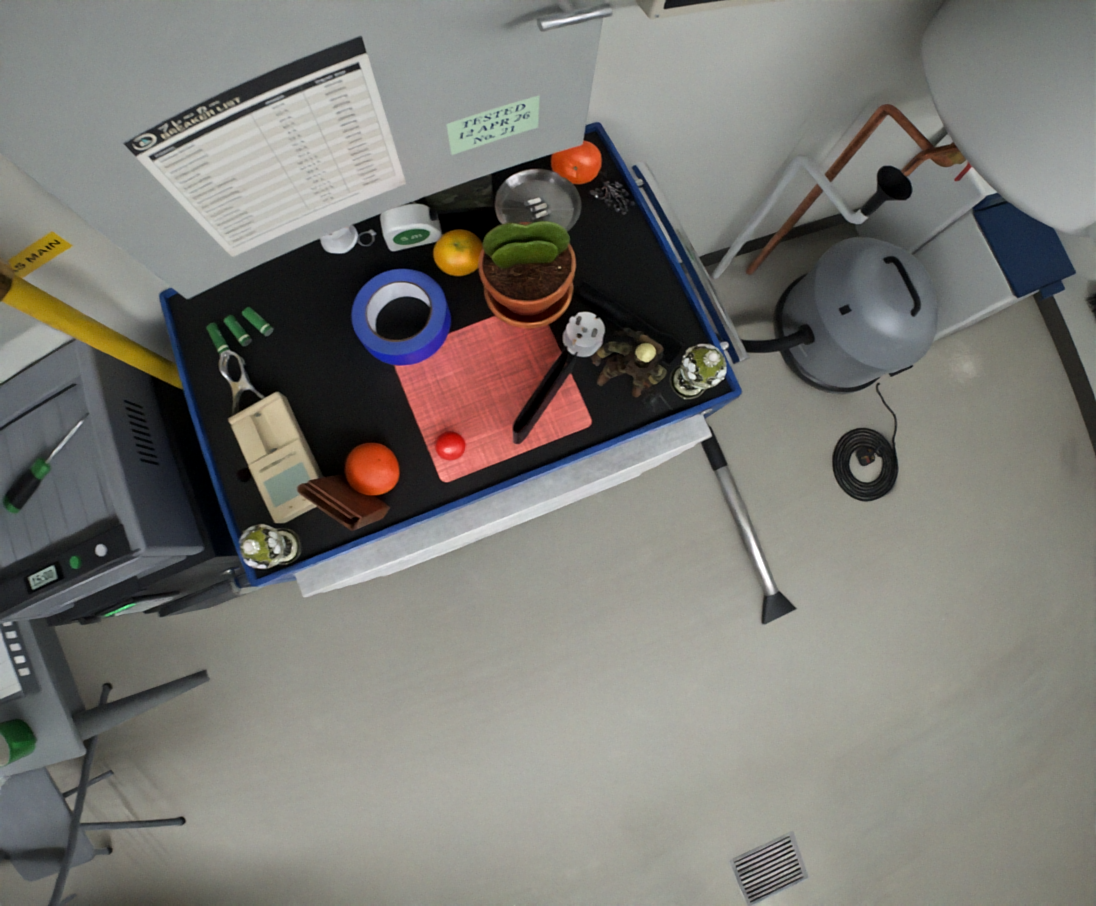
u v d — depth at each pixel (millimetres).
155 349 1062
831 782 1757
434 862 1722
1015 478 1852
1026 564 1826
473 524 912
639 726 1771
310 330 901
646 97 902
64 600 935
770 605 1776
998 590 1817
